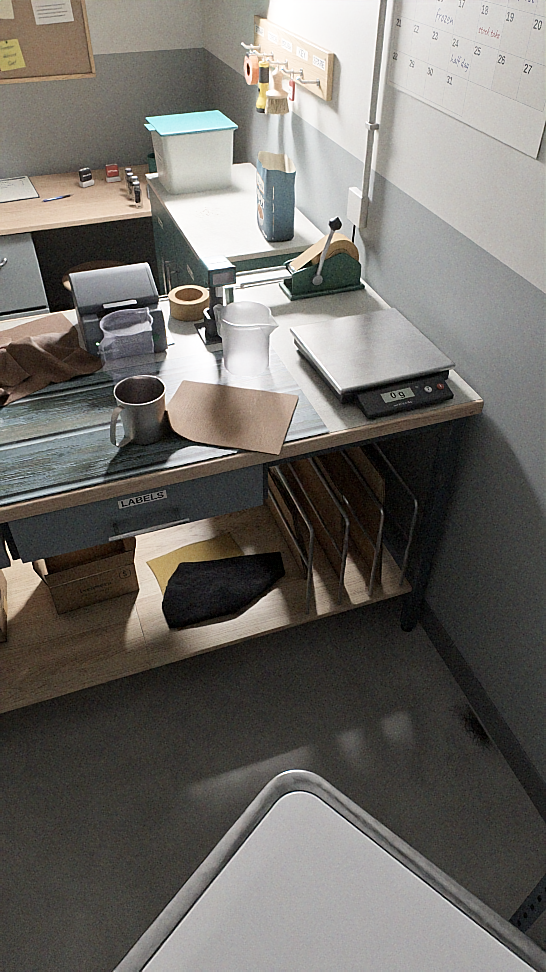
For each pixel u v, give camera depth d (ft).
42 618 6.370
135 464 4.556
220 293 5.467
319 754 6.155
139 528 4.788
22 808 5.793
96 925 5.161
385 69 5.458
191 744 6.219
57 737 6.262
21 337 5.758
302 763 6.093
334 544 6.208
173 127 7.685
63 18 9.048
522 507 5.050
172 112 10.268
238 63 8.628
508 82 4.174
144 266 5.584
